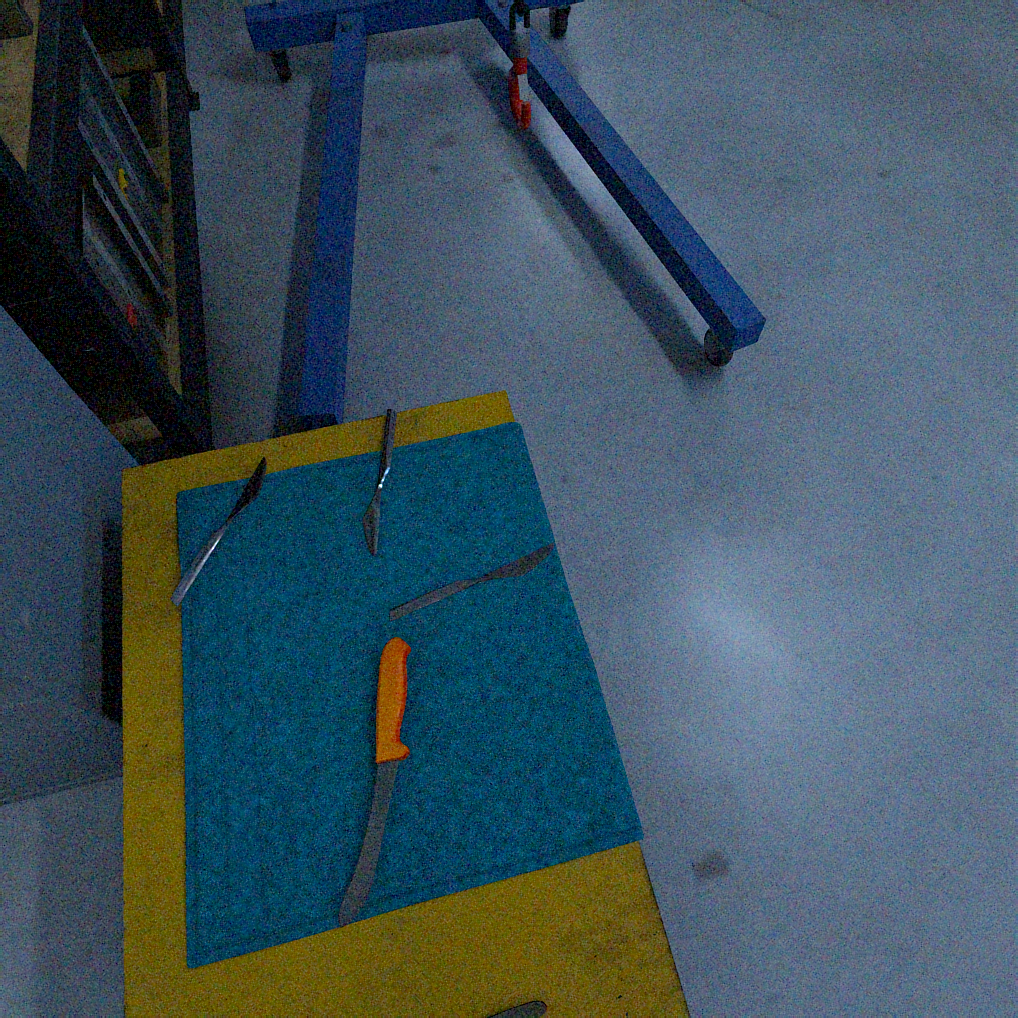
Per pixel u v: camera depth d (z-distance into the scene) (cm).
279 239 165.4
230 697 80.8
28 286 106.7
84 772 107.2
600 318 154.1
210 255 163.4
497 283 158.8
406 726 79.2
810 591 126.3
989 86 186.9
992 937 103.0
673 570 128.4
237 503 91.2
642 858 73.5
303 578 87.0
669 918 104.5
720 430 141.3
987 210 167.1
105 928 104.7
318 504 91.4
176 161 162.7
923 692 118.4
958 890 105.7
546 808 75.3
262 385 147.2
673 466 137.8
